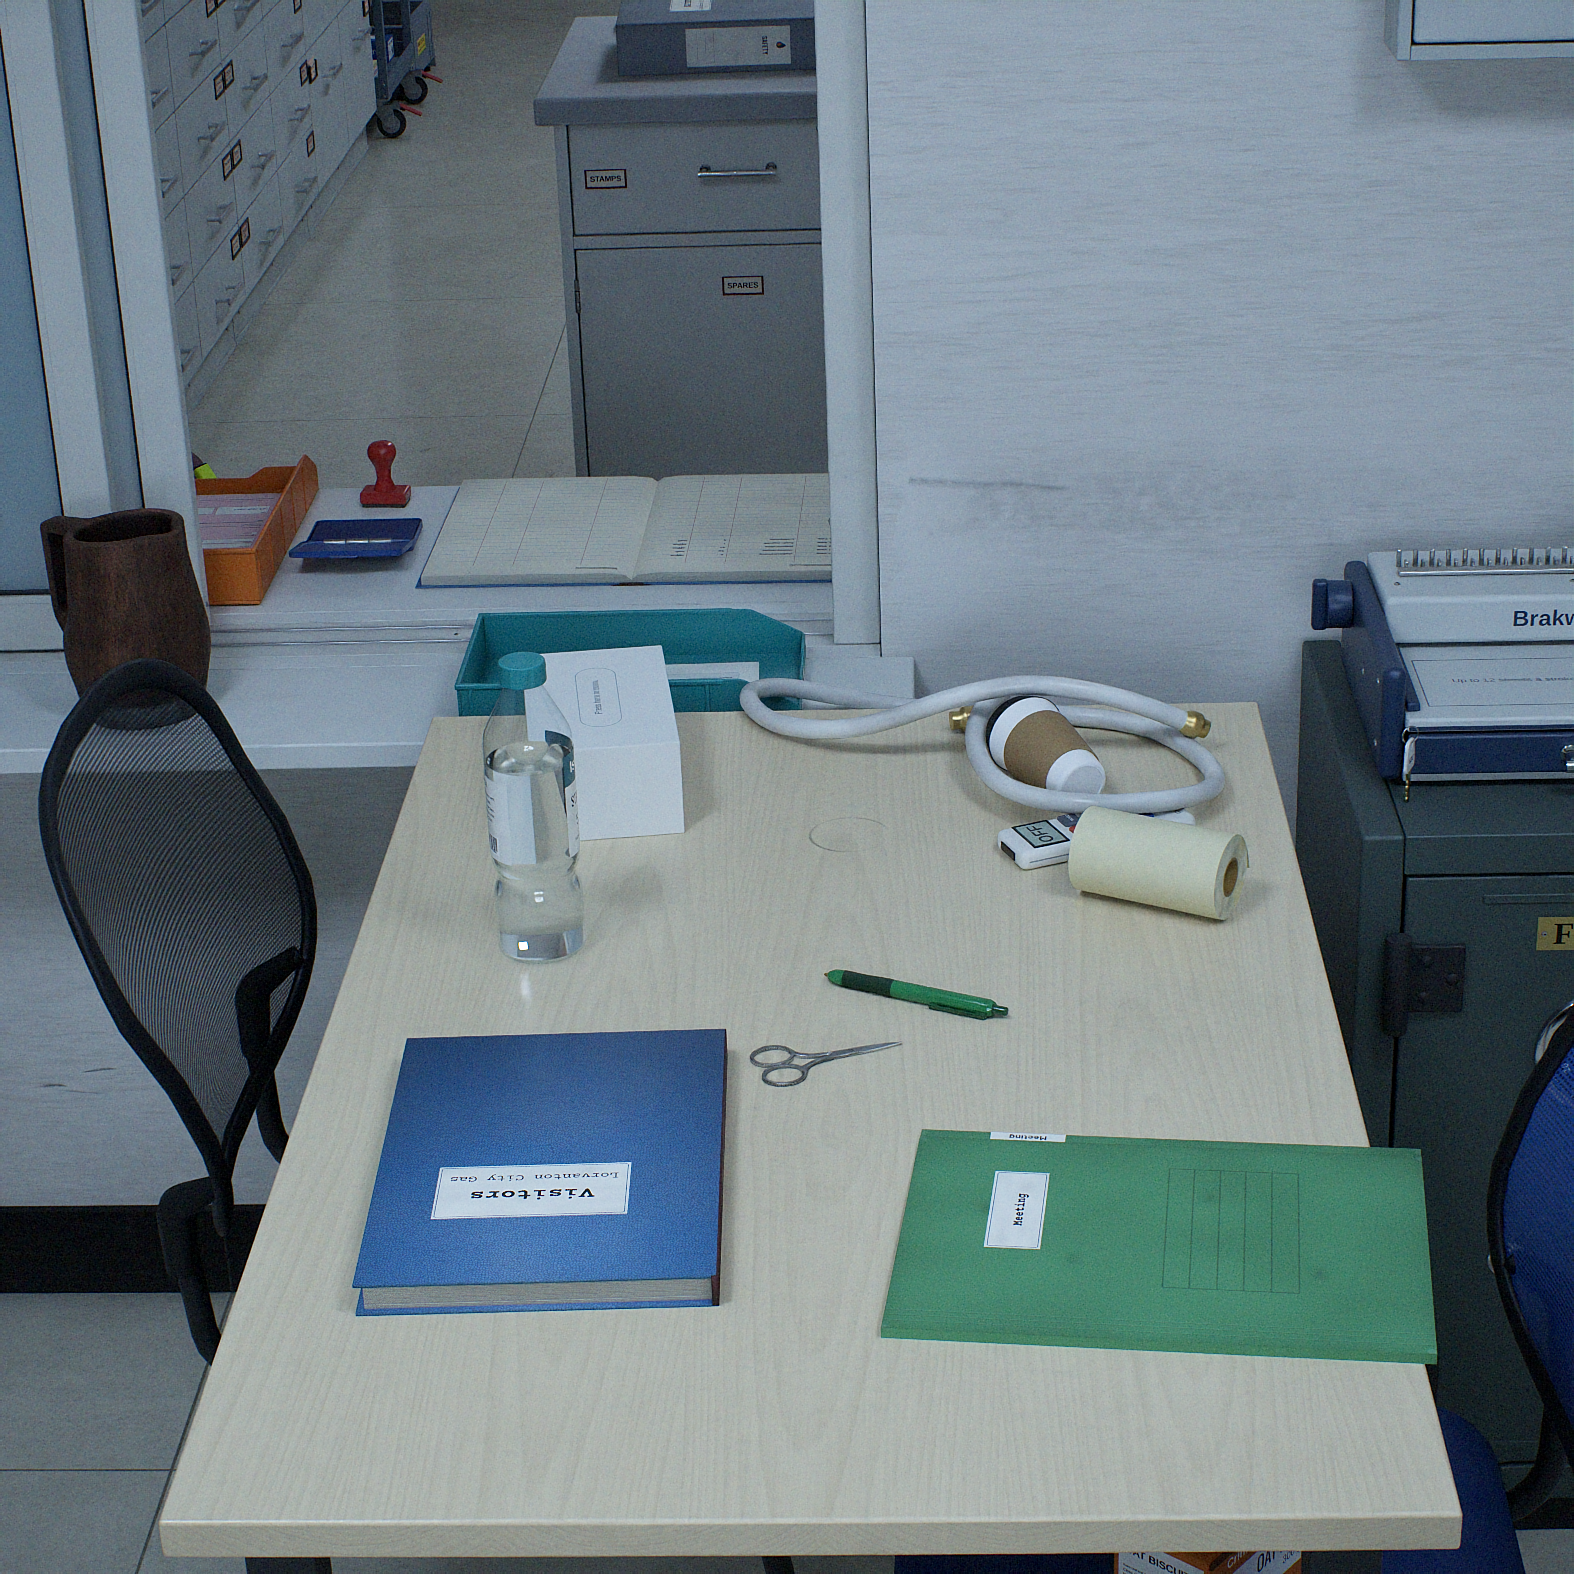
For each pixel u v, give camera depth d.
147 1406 3.065
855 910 2.343
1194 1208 1.948
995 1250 1.912
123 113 2.831
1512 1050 2.597
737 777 2.567
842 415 2.871
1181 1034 2.156
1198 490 2.860
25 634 3.006
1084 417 2.835
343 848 3.039
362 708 2.866
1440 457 2.839
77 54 2.819
